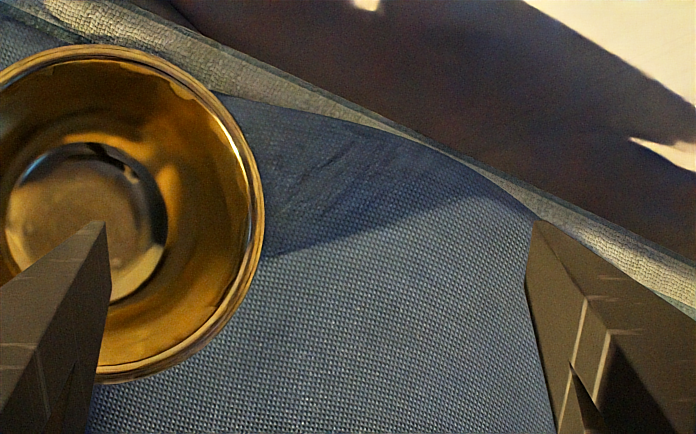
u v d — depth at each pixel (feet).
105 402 0.937
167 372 0.957
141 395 0.947
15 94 0.797
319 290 1.009
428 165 1.055
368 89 1.275
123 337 0.830
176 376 0.959
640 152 1.187
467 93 1.194
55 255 0.434
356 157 1.032
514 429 1.054
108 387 0.939
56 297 0.406
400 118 1.328
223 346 0.975
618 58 1.005
